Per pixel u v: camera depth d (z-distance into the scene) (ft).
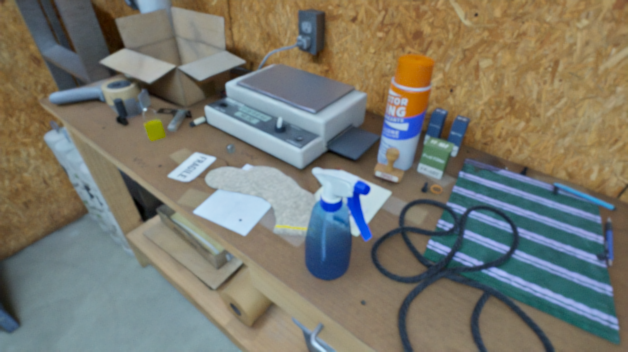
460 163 2.554
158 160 2.519
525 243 1.913
